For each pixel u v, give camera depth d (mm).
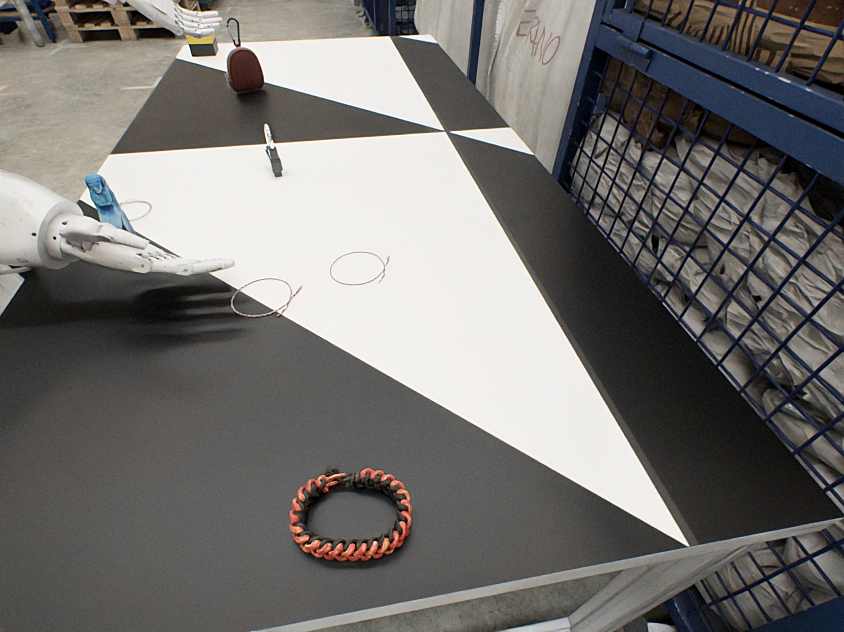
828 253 526
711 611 815
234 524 350
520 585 335
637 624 874
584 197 1016
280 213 677
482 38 2217
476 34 2014
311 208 687
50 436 405
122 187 734
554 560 332
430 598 317
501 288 553
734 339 641
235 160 804
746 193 620
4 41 4473
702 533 345
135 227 649
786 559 627
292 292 547
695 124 687
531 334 497
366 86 1092
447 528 348
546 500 364
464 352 478
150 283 559
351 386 446
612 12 810
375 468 384
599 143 946
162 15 866
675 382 449
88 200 704
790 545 628
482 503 362
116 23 4359
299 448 397
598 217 935
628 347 483
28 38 4558
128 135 883
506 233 638
